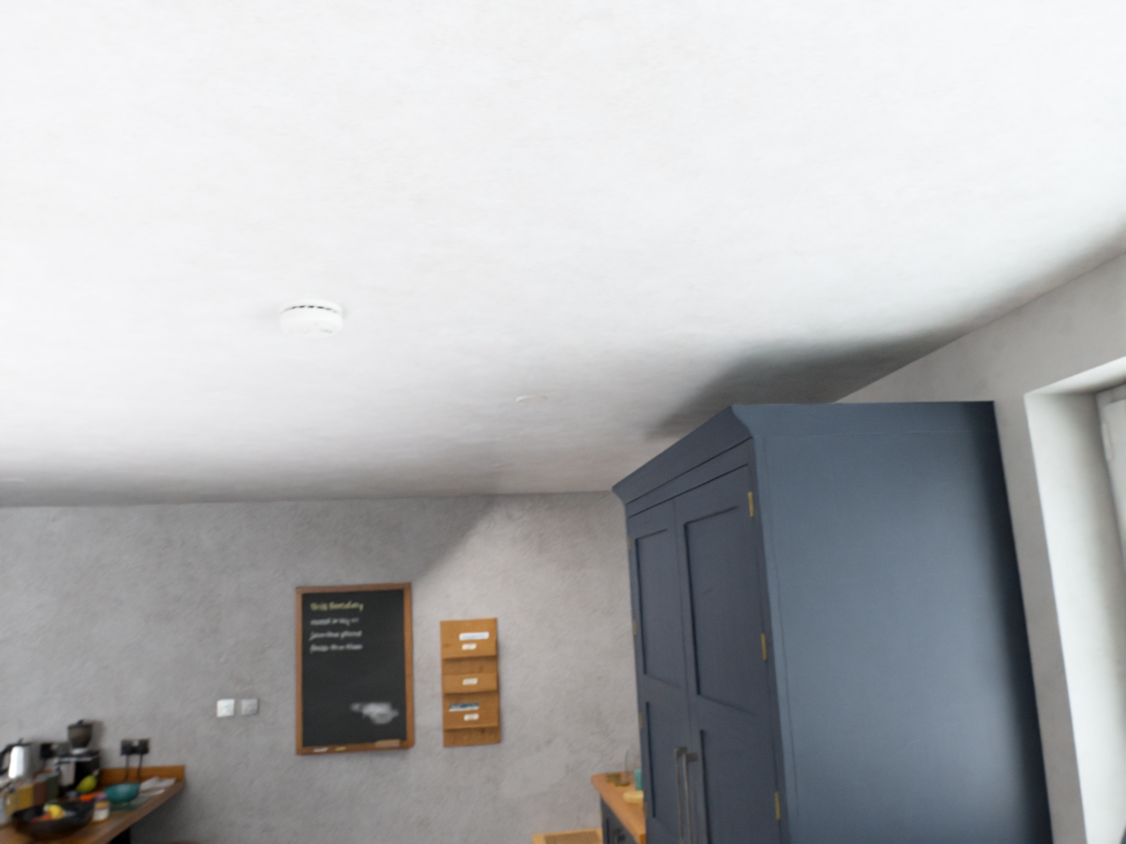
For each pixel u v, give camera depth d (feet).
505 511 14.594
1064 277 5.108
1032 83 3.002
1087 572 5.425
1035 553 5.549
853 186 3.789
